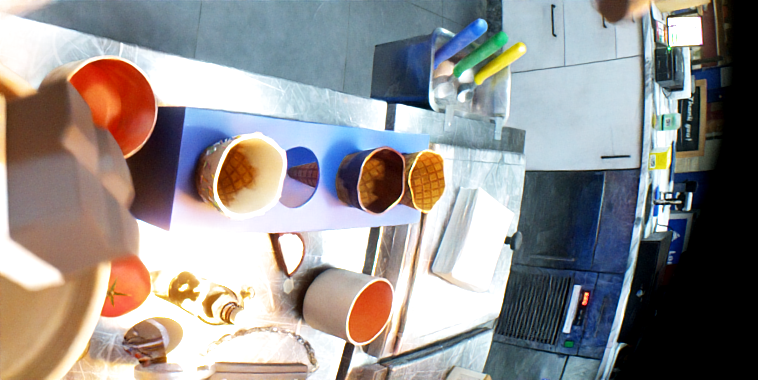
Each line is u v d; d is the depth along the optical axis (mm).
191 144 406
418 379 576
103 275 342
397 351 559
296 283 549
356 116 615
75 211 51
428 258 601
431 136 670
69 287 362
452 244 596
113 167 67
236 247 526
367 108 624
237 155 428
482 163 673
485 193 615
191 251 507
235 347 508
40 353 341
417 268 587
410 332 576
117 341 463
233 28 1630
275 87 573
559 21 1787
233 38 1625
